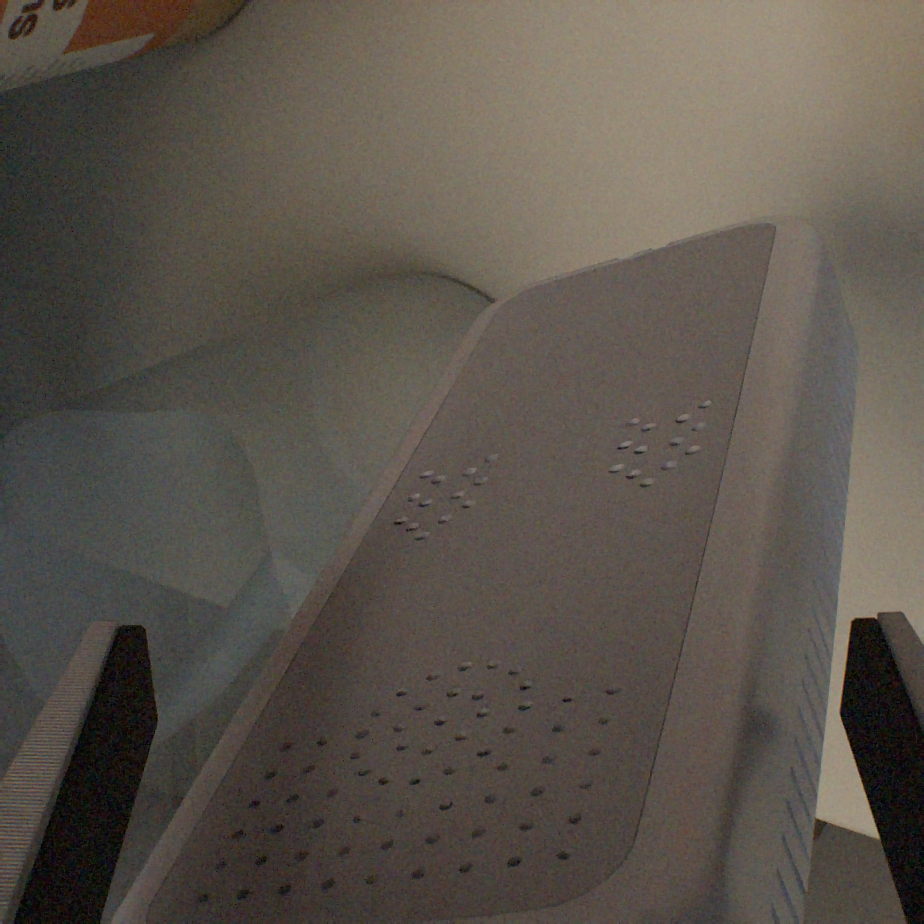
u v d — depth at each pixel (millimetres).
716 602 111
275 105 364
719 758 96
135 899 106
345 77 351
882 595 327
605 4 312
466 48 332
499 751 105
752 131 306
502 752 105
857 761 109
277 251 380
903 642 108
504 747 105
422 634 125
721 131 309
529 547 131
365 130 354
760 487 125
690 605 112
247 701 126
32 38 295
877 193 297
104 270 413
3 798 93
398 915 93
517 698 110
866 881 859
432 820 101
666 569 118
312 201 369
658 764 97
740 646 107
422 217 354
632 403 149
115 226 405
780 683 111
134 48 335
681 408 144
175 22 335
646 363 157
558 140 329
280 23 355
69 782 96
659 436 140
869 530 324
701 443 135
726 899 90
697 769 95
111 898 605
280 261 380
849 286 307
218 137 377
